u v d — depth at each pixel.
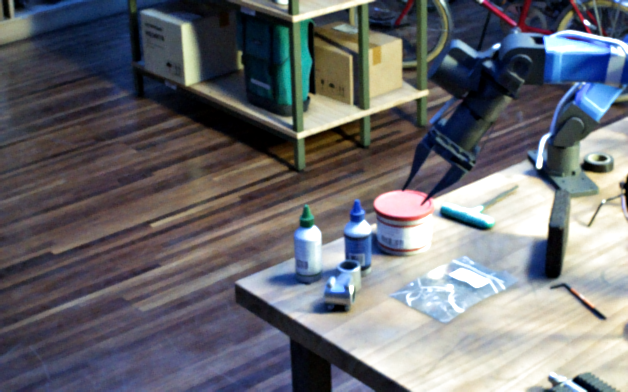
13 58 5.720
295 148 4.333
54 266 3.772
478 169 4.348
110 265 3.769
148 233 3.965
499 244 1.996
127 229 3.996
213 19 4.772
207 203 4.160
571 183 2.180
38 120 4.944
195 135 4.728
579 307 1.800
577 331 1.739
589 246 1.977
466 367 1.666
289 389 3.120
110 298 3.579
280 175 4.354
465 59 1.698
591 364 1.658
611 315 1.775
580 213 2.090
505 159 4.423
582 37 1.694
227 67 4.898
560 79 1.683
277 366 3.222
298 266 1.893
